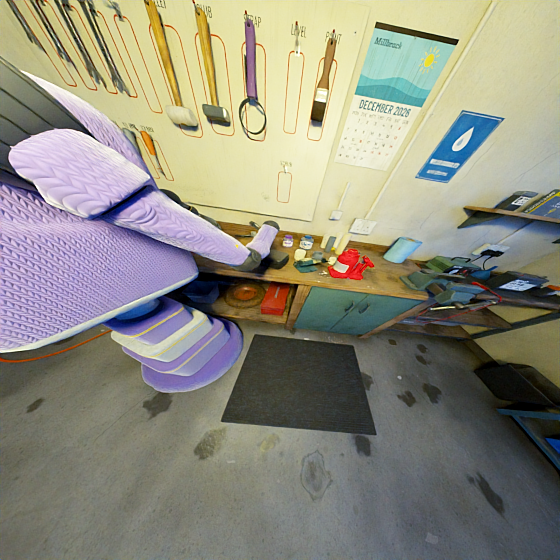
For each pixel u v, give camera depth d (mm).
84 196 135
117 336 548
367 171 757
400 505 609
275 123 626
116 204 151
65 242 194
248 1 433
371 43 482
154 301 523
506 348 1153
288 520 549
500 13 432
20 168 110
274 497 585
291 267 724
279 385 908
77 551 459
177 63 527
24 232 167
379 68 517
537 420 872
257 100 580
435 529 574
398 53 492
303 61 504
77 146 121
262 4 435
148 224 184
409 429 818
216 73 537
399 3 432
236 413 774
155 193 177
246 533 518
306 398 871
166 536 496
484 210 750
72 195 132
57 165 117
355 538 537
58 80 579
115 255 244
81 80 575
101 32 490
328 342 1214
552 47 466
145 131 679
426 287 674
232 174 790
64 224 192
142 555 467
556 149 643
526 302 824
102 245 225
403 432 804
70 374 818
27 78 101
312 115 570
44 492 530
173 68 536
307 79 532
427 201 846
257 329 1229
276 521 544
